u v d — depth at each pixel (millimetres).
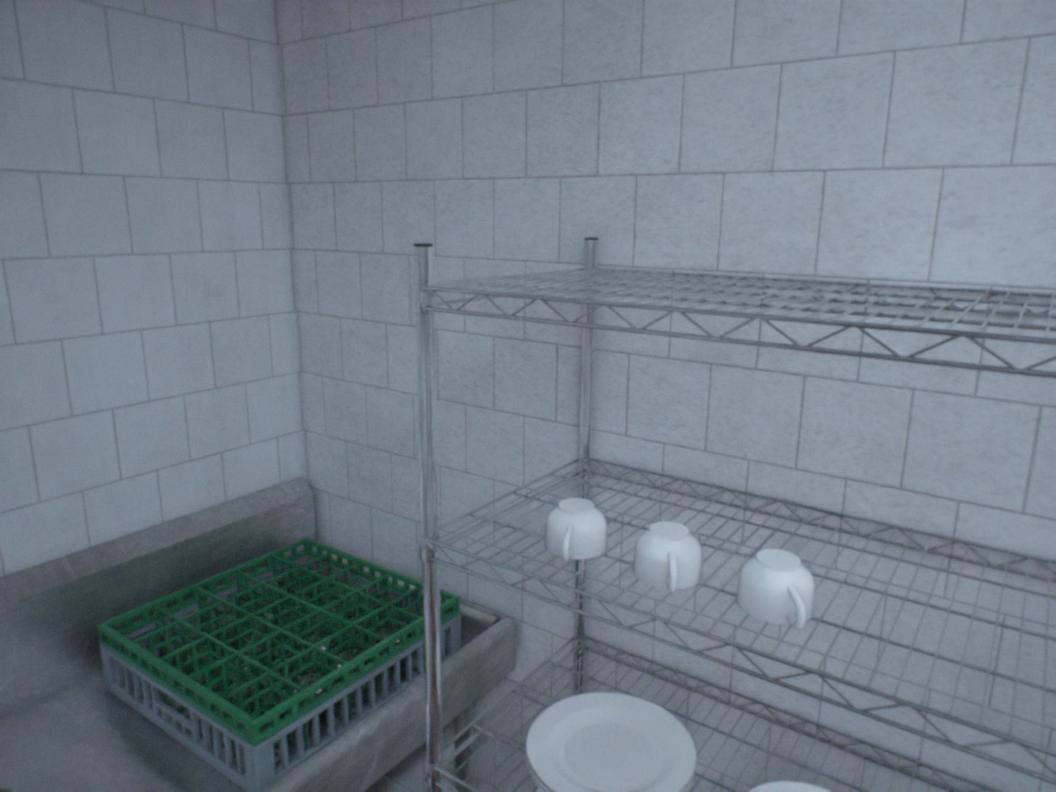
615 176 1290
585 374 1370
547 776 1079
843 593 1195
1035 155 948
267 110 1719
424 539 1061
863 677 1202
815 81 1080
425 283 977
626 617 1451
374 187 1627
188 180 1589
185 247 1605
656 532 944
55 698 1447
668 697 1428
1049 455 999
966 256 1012
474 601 1686
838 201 1092
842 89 1061
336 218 1715
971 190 995
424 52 1480
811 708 1263
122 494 1568
